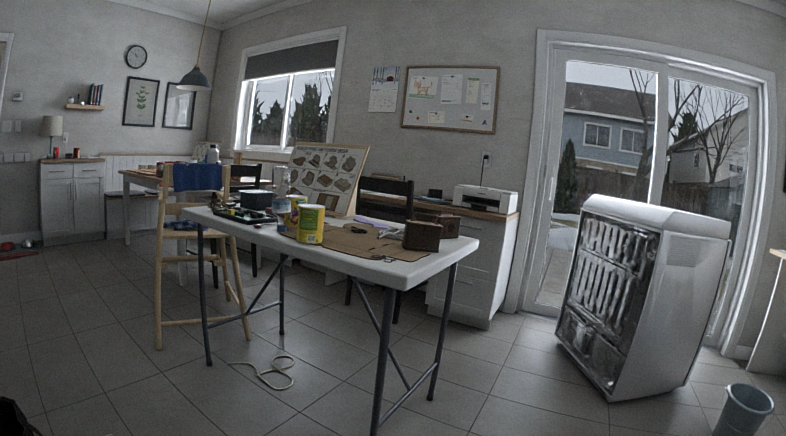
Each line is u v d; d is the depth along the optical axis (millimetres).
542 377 1626
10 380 753
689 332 1273
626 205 1521
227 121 3961
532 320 2382
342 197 1461
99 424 824
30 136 2134
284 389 1364
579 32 2023
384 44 2812
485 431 1216
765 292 1463
